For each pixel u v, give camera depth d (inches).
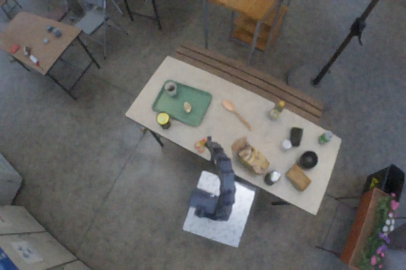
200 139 56.39
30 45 71.58
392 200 50.23
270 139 55.78
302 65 91.04
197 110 58.72
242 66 75.94
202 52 78.39
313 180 52.05
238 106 58.89
